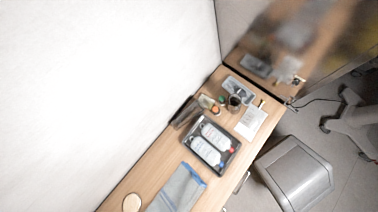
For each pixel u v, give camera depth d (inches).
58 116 13.92
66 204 22.43
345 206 53.41
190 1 18.88
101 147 21.33
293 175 32.43
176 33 20.19
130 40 15.34
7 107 10.66
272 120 33.64
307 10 14.23
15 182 14.26
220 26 26.69
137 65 17.97
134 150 29.91
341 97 66.54
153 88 23.14
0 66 9.28
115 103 18.65
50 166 16.35
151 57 19.05
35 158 14.48
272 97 36.58
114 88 17.21
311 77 21.37
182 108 37.55
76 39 11.61
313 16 14.30
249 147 32.14
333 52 15.92
